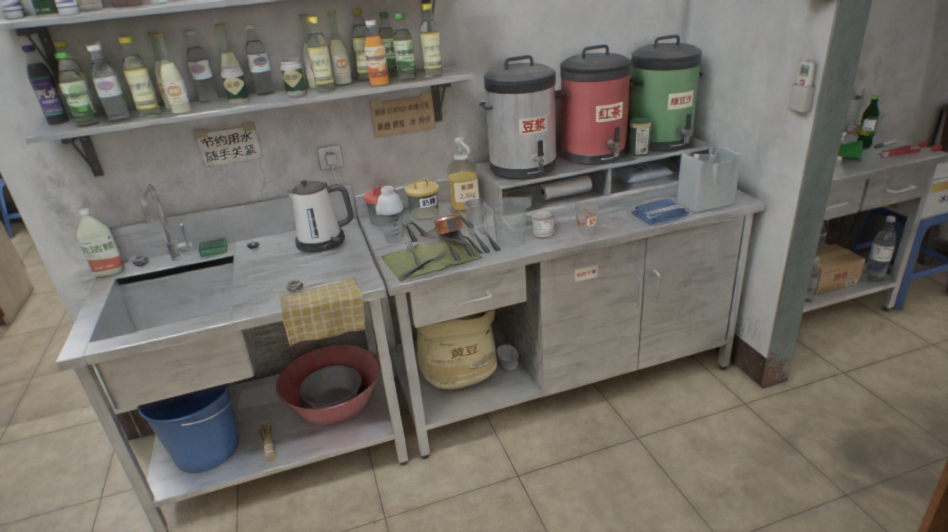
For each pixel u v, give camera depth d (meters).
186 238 2.200
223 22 2.000
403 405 2.633
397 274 1.987
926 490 2.055
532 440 2.395
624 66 2.218
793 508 2.033
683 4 2.483
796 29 2.004
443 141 2.420
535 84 2.130
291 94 1.984
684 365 2.726
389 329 2.653
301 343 2.622
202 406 2.291
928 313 2.929
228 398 2.143
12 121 1.938
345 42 2.144
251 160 2.221
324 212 2.157
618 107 2.281
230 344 1.906
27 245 4.505
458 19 2.231
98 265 2.114
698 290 2.396
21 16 1.769
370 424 2.297
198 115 1.909
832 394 2.493
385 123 2.311
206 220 2.252
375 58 2.012
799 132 2.084
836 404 2.442
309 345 2.639
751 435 2.331
